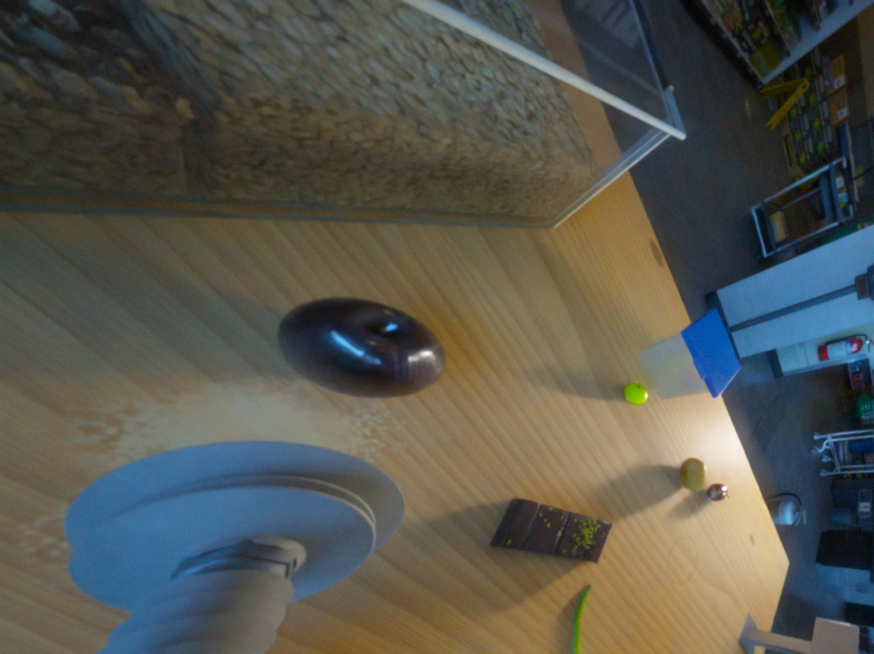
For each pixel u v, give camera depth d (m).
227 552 0.060
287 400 0.183
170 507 0.057
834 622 0.545
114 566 0.056
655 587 0.425
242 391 0.171
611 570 0.366
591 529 0.326
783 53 3.331
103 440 0.140
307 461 0.074
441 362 0.211
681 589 0.471
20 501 0.126
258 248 0.180
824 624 0.547
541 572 0.298
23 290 0.130
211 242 0.168
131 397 0.146
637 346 0.440
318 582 0.076
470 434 0.260
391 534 0.092
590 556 0.323
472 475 0.258
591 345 0.373
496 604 0.264
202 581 0.054
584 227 0.381
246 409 0.172
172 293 0.157
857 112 5.596
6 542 0.124
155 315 0.153
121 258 0.147
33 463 0.129
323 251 0.201
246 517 0.063
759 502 0.746
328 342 0.165
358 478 0.081
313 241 0.198
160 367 0.153
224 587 0.056
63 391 0.135
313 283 0.196
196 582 0.054
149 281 0.153
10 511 0.125
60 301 0.136
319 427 0.192
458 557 0.245
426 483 0.233
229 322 0.170
